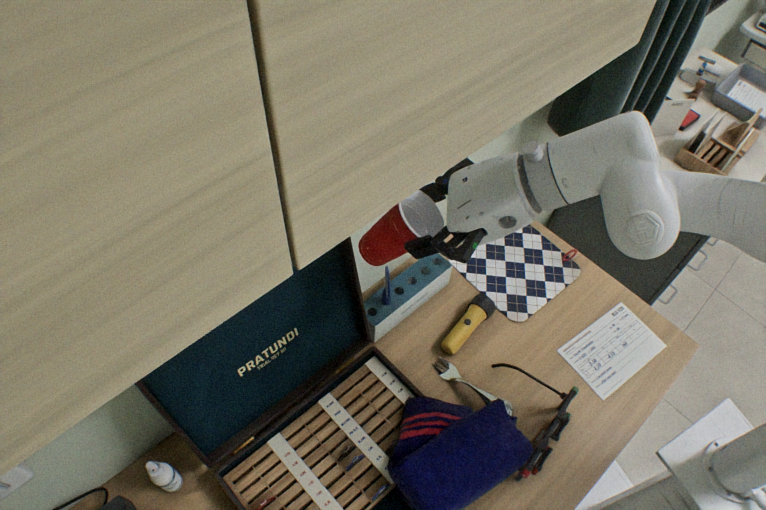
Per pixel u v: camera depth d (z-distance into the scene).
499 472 0.767
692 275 2.017
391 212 0.665
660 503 1.040
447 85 0.279
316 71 0.206
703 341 1.841
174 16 0.150
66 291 0.188
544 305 1.039
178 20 0.151
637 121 0.492
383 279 1.071
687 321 1.891
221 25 0.163
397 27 0.221
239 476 0.813
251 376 0.779
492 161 0.617
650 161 0.493
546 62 0.344
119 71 0.149
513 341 0.991
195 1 0.151
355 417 0.871
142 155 0.174
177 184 0.194
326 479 0.811
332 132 0.238
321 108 0.222
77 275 0.187
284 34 0.183
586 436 0.882
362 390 0.899
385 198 0.312
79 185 0.164
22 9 0.119
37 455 0.658
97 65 0.143
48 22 0.126
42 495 0.724
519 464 0.779
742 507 0.841
